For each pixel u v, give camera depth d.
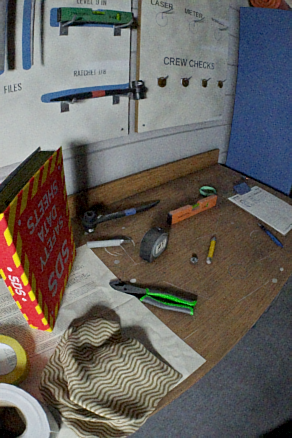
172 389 0.341
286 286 1.591
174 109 0.897
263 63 0.922
